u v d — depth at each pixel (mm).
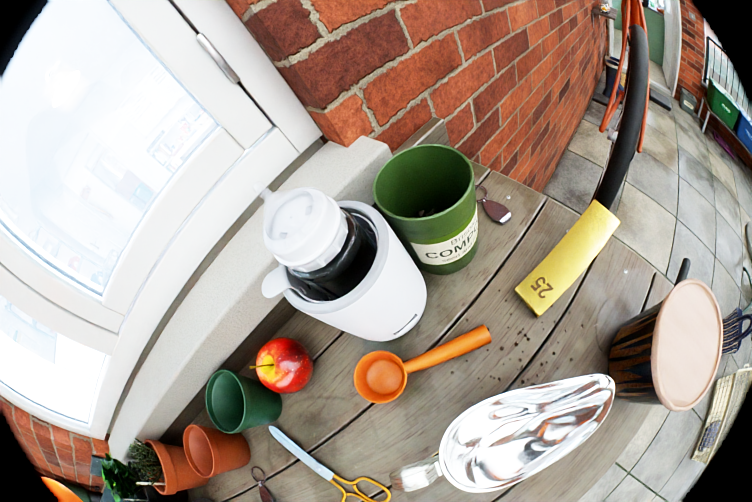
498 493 157
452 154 243
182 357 261
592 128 1198
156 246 258
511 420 187
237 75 218
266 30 175
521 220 310
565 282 224
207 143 246
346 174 291
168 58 156
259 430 300
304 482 237
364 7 208
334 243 172
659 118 918
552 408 166
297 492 229
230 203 303
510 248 300
